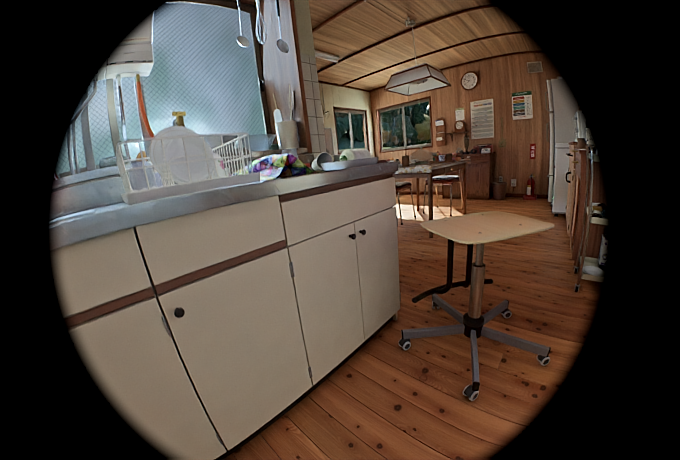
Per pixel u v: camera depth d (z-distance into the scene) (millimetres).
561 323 996
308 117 1347
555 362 800
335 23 2344
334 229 827
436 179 3162
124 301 432
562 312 1066
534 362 838
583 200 1282
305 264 749
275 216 655
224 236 565
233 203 554
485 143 3886
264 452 673
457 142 4212
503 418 658
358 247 926
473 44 2967
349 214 868
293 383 769
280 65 1337
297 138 1348
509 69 3285
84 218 361
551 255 1669
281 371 728
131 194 446
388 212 1046
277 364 715
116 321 421
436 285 1533
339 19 2272
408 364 965
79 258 370
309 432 733
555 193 2465
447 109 4166
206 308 551
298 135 1388
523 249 1850
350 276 912
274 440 713
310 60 1307
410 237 2487
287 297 715
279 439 715
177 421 513
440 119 4300
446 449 613
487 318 1035
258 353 664
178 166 558
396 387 866
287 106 1389
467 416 702
